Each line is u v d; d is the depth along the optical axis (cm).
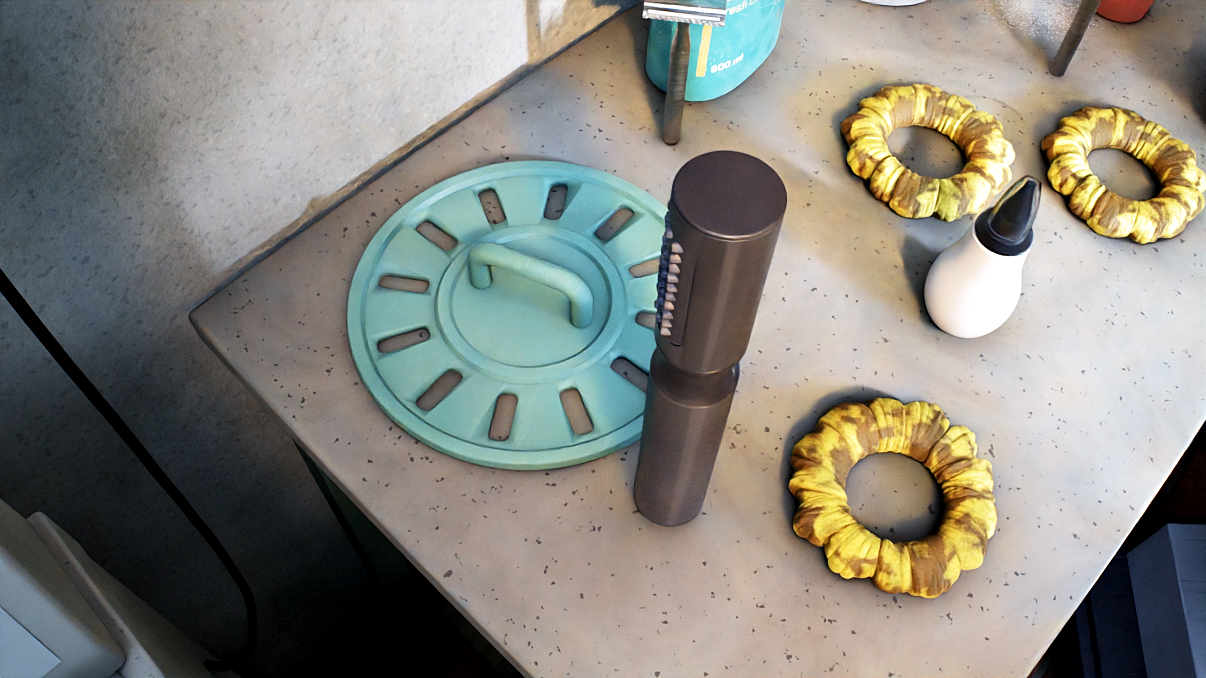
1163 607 102.9
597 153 61.7
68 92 42.0
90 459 58.3
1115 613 108.7
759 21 60.7
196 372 61.1
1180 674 98.0
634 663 45.7
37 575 36.3
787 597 47.5
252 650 63.0
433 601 101.2
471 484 50.2
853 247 58.5
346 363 53.6
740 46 60.9
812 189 60.7
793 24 68.4
